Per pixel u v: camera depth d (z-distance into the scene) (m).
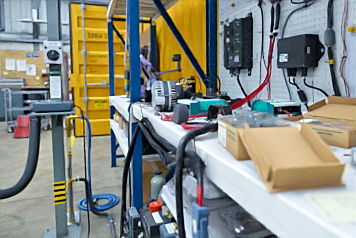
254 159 0.461
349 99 0.911
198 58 2.730
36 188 2.996
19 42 8.085
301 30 1.218
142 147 1.965
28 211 2.481
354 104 0.902
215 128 0.769
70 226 2.216
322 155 0.472
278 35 1.366
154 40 3.845
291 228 0.369
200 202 0.567
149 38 4.176
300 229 0.353
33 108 1.767
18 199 2.726
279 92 1.378
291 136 0.534
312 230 0.334
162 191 1.299
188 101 1.190
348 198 0.379
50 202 2.660
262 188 0.429
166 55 3.738
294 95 1.273
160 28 3.965
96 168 3.658
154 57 3.860
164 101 1.278
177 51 3.253
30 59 8.193
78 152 4.441
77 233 2.116
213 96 1.838
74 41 4.789
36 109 1.773
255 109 1.234
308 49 1.104
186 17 2.966
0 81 7.767
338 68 1.044
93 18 4.883
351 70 0.990
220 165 0.567
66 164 3.826
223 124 0.654
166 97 1.324
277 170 0.388
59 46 1.932
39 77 8.315
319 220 0.325
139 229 1.155
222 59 1.945
